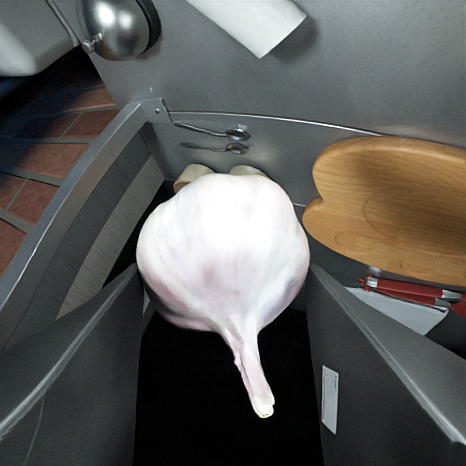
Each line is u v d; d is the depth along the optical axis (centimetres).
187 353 347.4
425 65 17.8
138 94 33.8
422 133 23.3
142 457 261.6
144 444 281.8
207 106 32.1
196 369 361.6
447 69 17.3
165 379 212.3
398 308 55.8
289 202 8.3
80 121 40.3
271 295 7.9
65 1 24.1
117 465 5.6
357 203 33.6
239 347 7.4
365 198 32.2
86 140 36.6
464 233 29.1
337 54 20.6
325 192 34.4
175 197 8.0
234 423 578.5
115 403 6.0
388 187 29.1
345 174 30.4
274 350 655.9
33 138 44.2
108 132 32.7
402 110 22.4
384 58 18.9
